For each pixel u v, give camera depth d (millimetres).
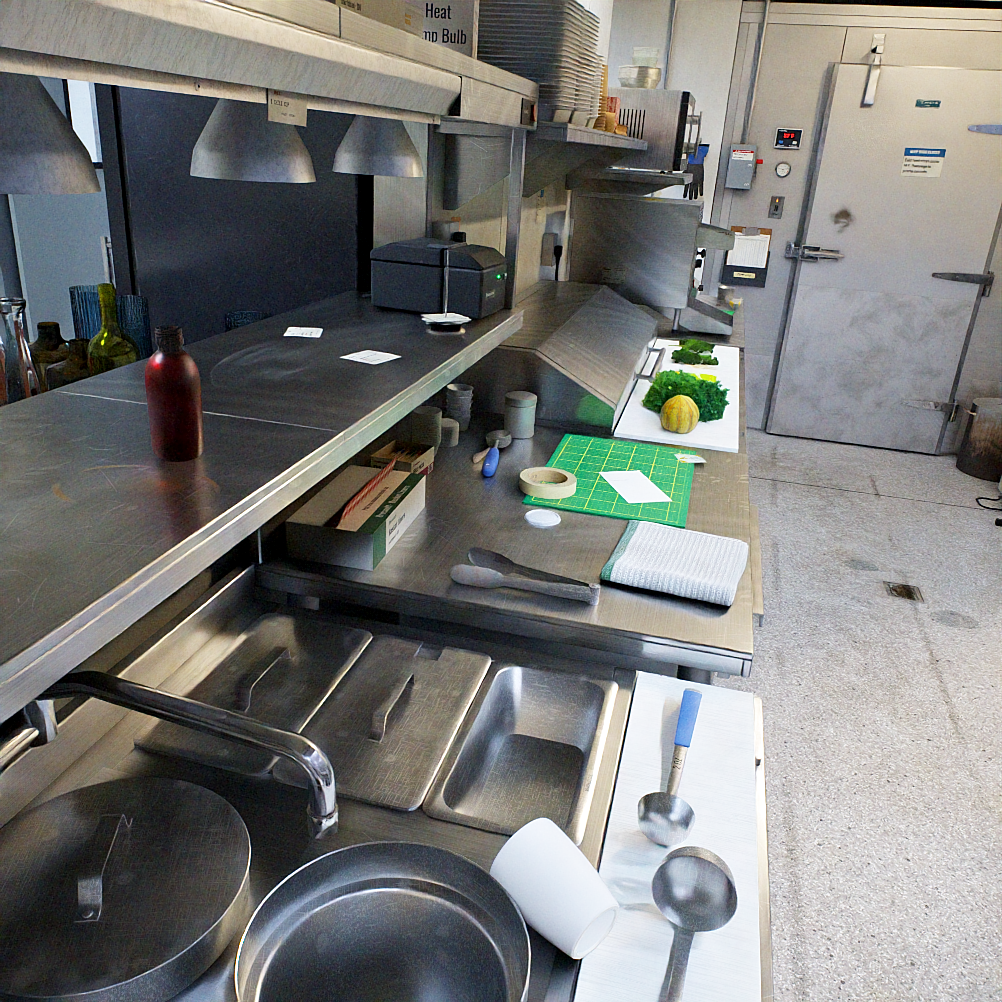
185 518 802
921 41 4460
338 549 1327
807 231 4823
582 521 1555
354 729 1044
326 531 1319
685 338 3186
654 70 3481
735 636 1213
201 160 1053
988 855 2121
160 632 1112
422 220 1935
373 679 1142
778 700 2677
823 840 2133
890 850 2116
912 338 4887
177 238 2117
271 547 1348
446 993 841
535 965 759
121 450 956
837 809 2239
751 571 1413
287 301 2105
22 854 774
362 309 1821
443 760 1106
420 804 937
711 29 4670
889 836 2160
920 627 3164
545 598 1281
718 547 1448
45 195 3174
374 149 1419
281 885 768
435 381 1395
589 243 3220
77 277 3393
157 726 1024
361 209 2006
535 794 1104
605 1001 729
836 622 3159
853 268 4834
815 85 4645
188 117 2001
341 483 1485
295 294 2094
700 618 1254
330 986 829
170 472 905
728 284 5116
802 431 5221
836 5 4495
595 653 1454
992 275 4669
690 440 2041
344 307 1829
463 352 1527
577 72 2028
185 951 698
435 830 905
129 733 1017
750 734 1082
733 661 1185
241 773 966
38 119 689
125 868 763
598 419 2053
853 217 4743
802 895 1968
